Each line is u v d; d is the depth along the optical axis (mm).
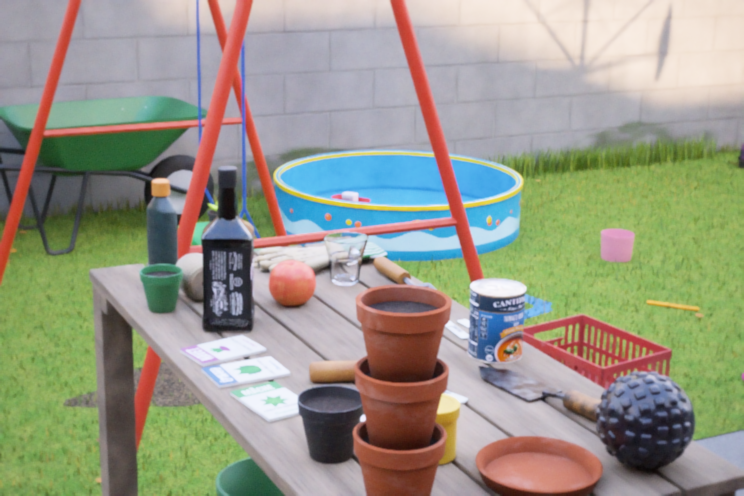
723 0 7587
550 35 7099
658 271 5407
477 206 5526
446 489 1567
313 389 1665
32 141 4501
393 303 1481
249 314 2086
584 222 6170
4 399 3954
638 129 7554
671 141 7543
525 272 5355
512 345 1979
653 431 1568
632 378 1614
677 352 4469
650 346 4003
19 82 5857
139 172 5924
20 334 4515
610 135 7472
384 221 5436
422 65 3311
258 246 3208
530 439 1665
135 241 5694
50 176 6036
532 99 7157
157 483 3426
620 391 1597
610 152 7505
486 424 1757
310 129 6585
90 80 6002
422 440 1456
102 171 5526
